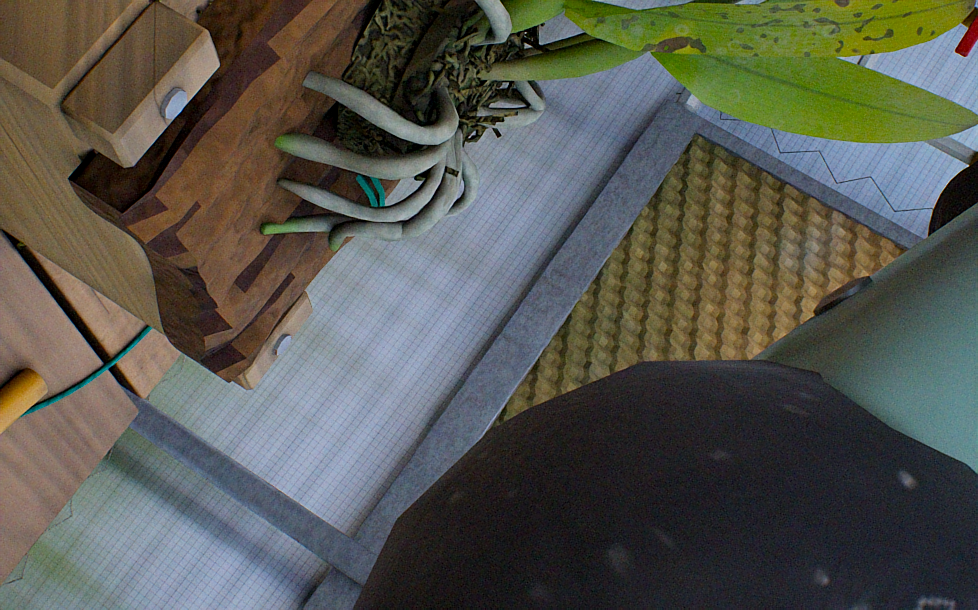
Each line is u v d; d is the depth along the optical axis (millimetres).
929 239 52
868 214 2547
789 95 475
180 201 392
